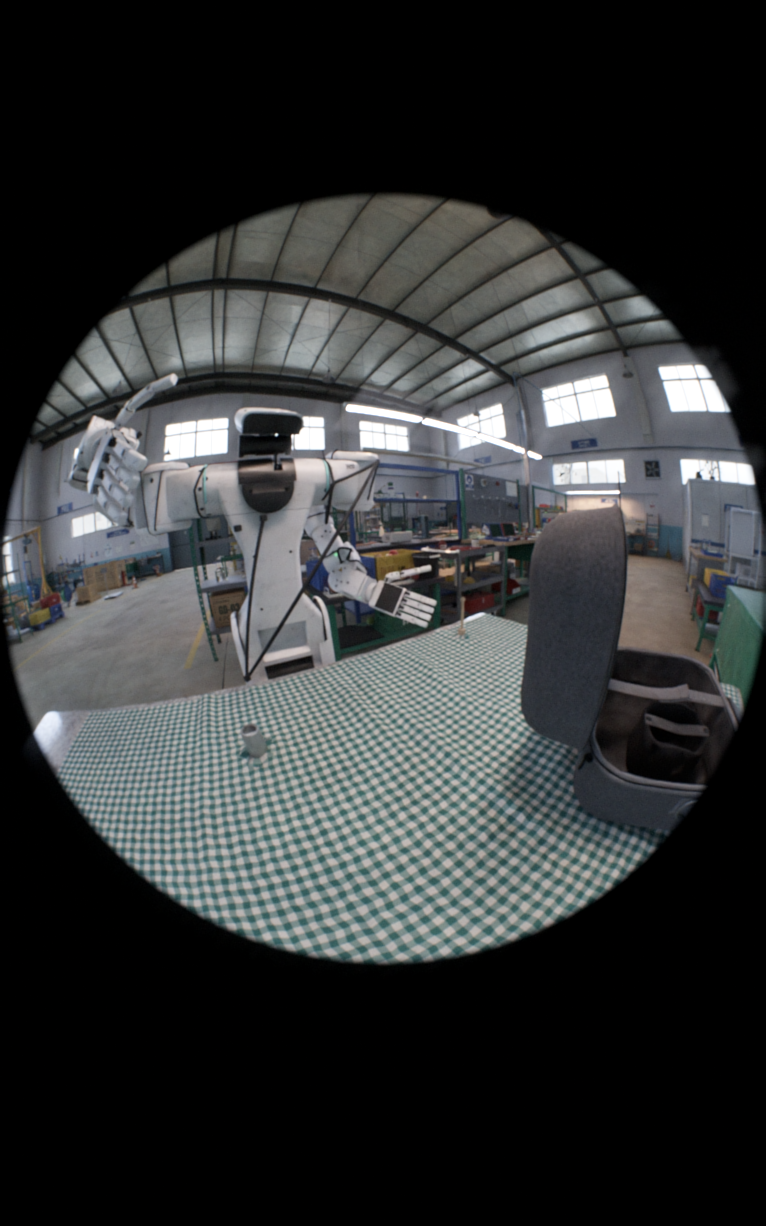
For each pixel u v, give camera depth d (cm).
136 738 25.7
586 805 14.4
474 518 323.9
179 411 879.2
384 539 324.9
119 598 488.9
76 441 564.7
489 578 265.1
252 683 49.6
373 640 210.2
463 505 309.2
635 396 511.8
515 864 12.4
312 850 16.2
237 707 39.9
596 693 13.9
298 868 13.8
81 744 17.9
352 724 37.2
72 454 569.2
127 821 11.1
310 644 57.1
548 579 16.6
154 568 933.9
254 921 6.5
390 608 69.0
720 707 10.8
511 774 24.2
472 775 24.9
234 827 17.1
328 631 58.1
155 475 34.5
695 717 13.7
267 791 23.4
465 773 25.5
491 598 270.6
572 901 5.8
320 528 77.8
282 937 5.6
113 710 30.0
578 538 15.1
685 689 16.0
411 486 1633.5
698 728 11.6
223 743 30.5
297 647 57.1
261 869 12.8
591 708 14.1
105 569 465.6
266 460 44.2
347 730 35.8
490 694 41.5
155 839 11.1
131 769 19.3
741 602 28.7
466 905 9.4
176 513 38.2
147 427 805.6
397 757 29.8
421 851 16.2
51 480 511.5
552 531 17.2
